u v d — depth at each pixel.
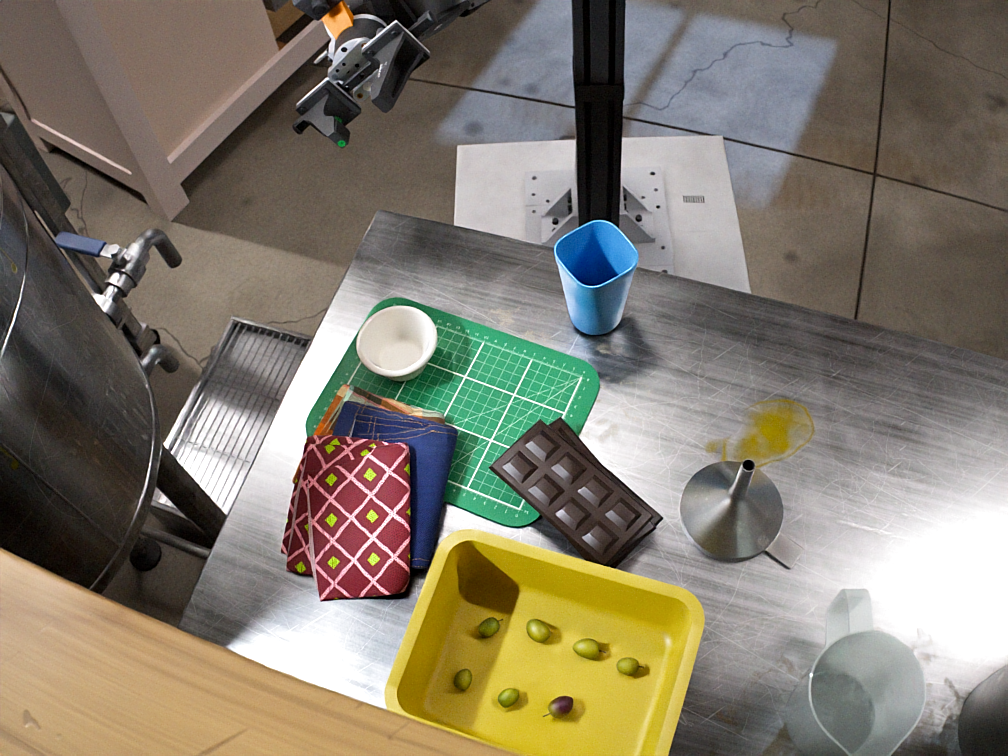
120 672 0.291
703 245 1.405
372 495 0.784
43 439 0.770
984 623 0.716
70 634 0.298
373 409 0.831
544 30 2.379
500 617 0.753
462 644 0.744
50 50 1.766
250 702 0.284
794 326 0.875
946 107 2.163
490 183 1.496
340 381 0.877
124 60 1.804
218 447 1.710
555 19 2.399
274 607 0.774
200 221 2.134
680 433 0.828
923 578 0.742
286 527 0.804
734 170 2.091
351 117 0.846
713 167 1.482
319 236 2.079
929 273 1.916
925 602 0.731
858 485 0.790
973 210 1.995
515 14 2.421
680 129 2.174
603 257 0.863
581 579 0.711
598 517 0.765
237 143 2.254
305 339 1.785
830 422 0.822
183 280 2.049
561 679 0.724
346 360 0.888
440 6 0.938
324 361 0.893
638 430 0.833
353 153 2.201
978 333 1.832
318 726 0.279
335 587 0.772
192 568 1.703
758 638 0.731
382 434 0.817
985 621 0.716
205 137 2.110
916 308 1.874
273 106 2.311
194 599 0.781
